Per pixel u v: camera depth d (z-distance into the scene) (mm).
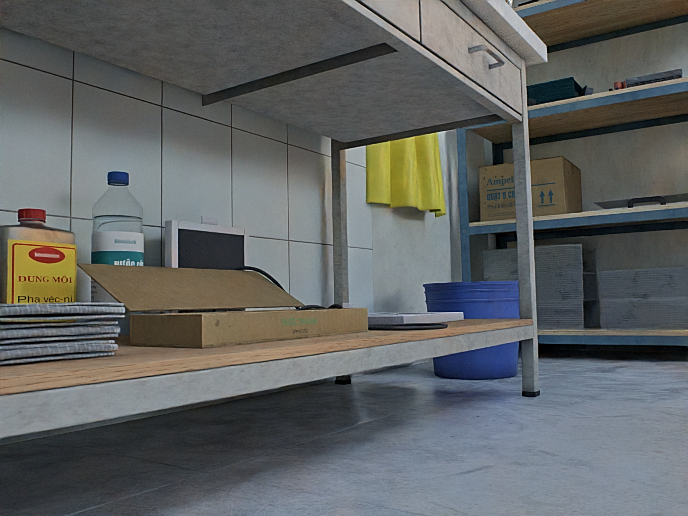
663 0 2181
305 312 828
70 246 921
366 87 1213
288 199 1593
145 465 839
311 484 739
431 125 1489
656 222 2309
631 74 2403
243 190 1457
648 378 1587
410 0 963
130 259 979
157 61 1054
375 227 1939
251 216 1475
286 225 1580
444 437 977
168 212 1270
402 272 2064
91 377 475
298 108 1336
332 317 881
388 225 2006
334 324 884
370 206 1918
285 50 1024
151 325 711
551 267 2231
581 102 2115
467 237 2328
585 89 2148
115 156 1172
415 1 978
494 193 2347
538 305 2251
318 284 1677
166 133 1277
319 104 1312
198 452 910
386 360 838
